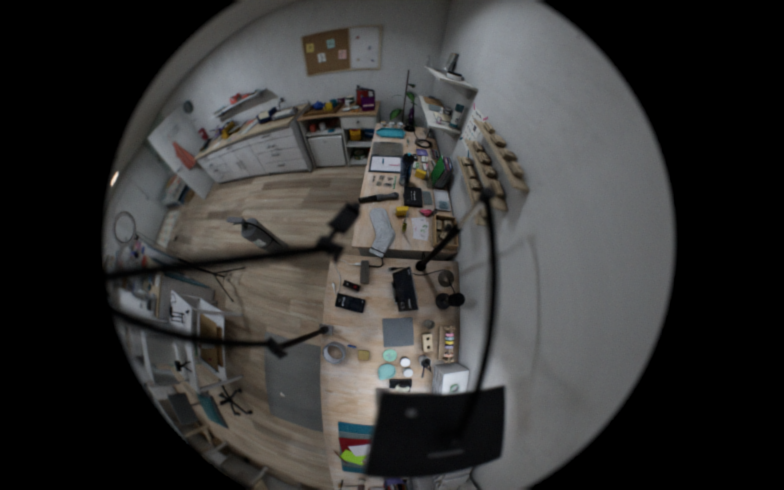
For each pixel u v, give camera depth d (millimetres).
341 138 1654
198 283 1053
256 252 151
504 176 478
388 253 956
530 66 159
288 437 623
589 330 114
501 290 475
